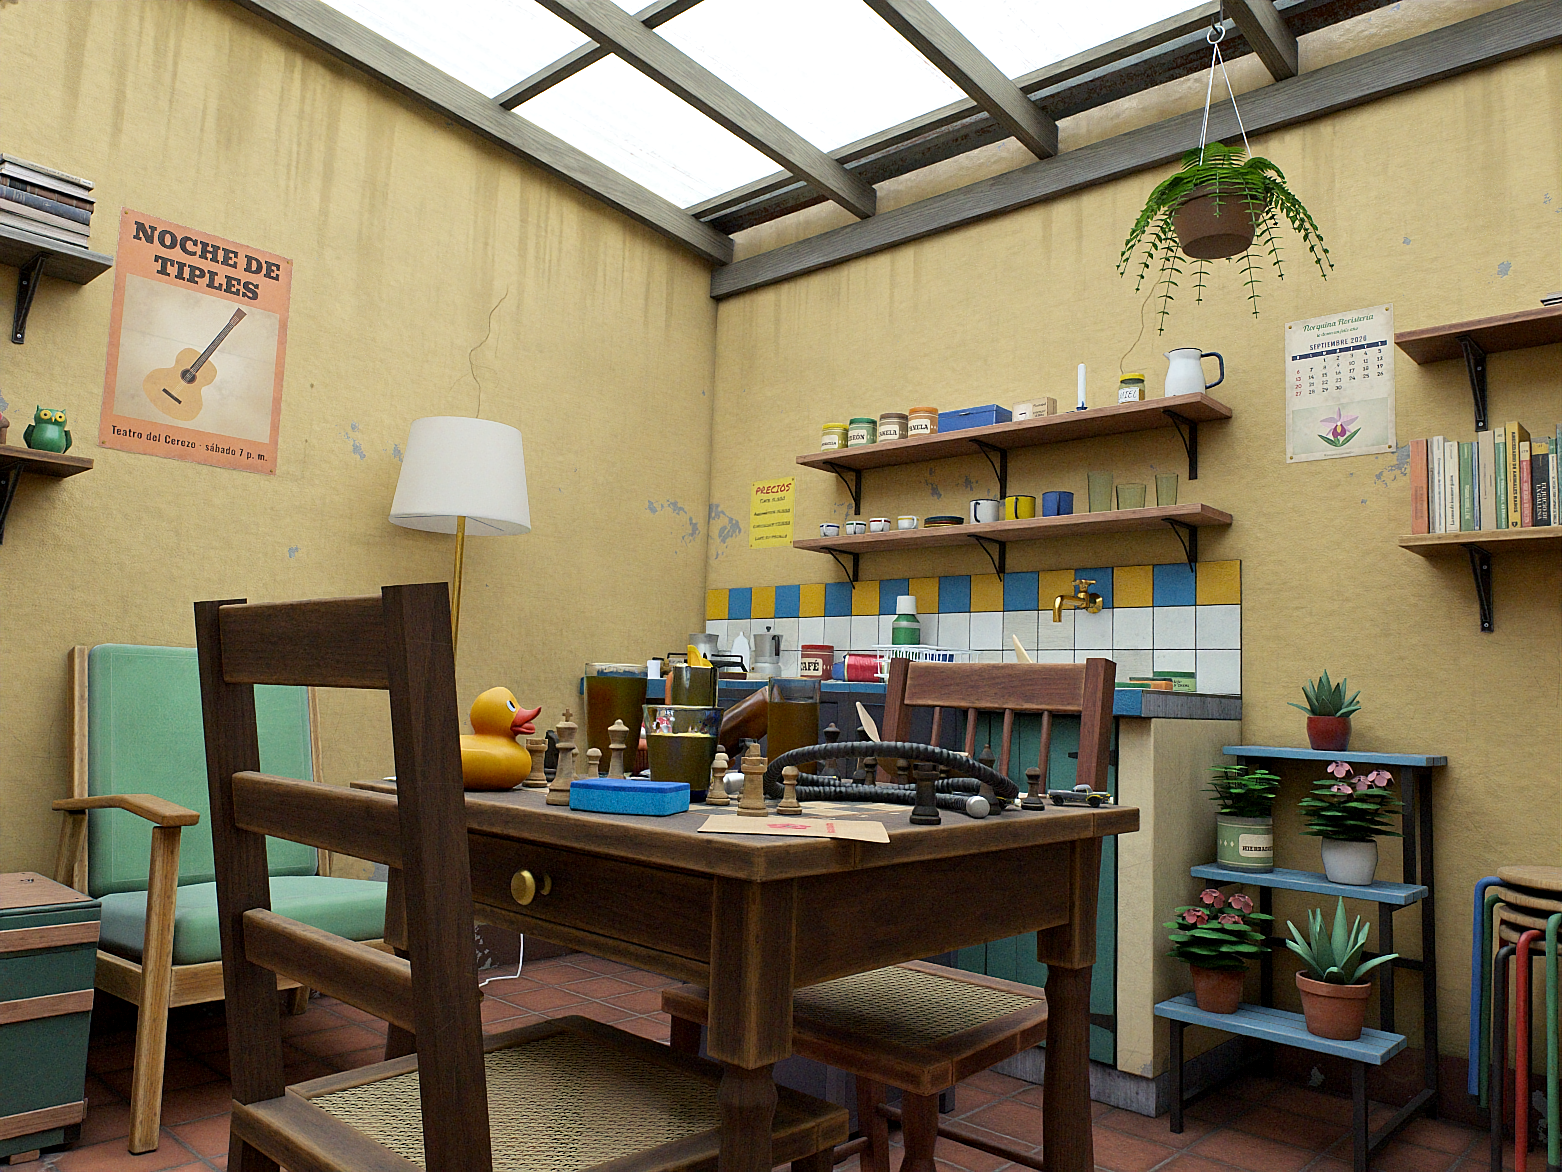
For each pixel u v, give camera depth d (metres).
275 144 3.115
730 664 3.682
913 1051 1.284
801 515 3.948
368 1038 2.756
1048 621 3.245
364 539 3.257
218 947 2.159
